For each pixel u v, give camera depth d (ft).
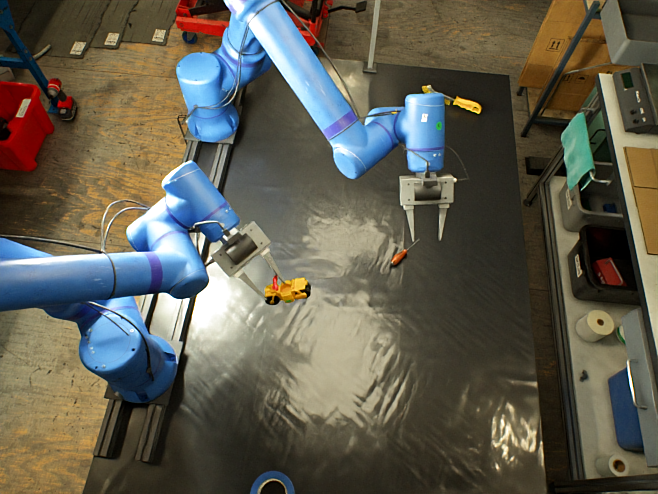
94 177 9.011
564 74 8.370
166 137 9.480
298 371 5.045
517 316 5.374
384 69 7.098
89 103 9.845
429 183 3.997
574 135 6.516
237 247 3.968
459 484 4.584
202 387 4.949
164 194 8.869
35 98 8.632
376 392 4.963
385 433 4.782
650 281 5.017
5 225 8.503
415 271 5.603
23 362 7.408
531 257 8.427
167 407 4.852
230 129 6.197
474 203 6.051
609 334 6.992
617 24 6.424
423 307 5.401
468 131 6.588
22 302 2.961
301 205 5.985
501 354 5.172
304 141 6.448
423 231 5.850
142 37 10.755
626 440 6.085
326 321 5.302
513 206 6.043
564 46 8.370
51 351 7.496
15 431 6.950
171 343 4.999
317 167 6.256
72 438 6.925
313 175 6.197
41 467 6.742
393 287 5.505
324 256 5.668
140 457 4.515
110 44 10.619
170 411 4.835
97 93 9.975
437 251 5.729
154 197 8.835
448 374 5.063
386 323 5.306
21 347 7.514
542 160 9.256
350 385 4.990
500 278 5.584
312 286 5.490
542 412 7.228
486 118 6.702
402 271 5.599
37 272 3.004
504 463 4.677
